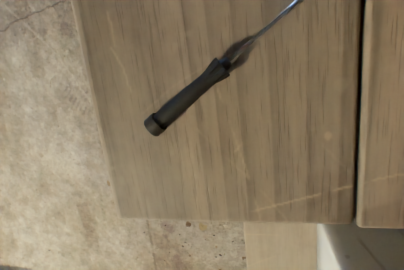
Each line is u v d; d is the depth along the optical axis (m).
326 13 0.117
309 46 0.122
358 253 0.240
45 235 1.342
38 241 1.368
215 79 0.127
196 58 0.135
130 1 0.135
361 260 0.230
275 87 0.130
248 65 0.130
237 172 0.147
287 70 0.127
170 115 0.136
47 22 1.012
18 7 1.024
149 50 0.140
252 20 0.124
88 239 1.278
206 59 0.134
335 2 0.115
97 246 1.276
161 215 0.168
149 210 0.169
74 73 1.045
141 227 1.178
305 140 0.134
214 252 1.122
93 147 1.121
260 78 0.131
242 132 0.140
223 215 0.157
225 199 0.154
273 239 0.375
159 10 0.133
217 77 0.126
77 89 1.062
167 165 0.157
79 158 1.155
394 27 0.112
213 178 0.152
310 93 0.127
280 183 0.143
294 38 0.122
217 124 0.143
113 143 0.161
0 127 1.215
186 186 0.158
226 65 0.125
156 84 0.144
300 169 0.139
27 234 1.373
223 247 1.104
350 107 0.125
